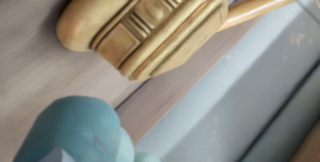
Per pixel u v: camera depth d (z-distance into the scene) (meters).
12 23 0.109
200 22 0.133
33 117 0.215
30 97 0.180
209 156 0.589
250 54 0.676
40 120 0.075
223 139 0.606
